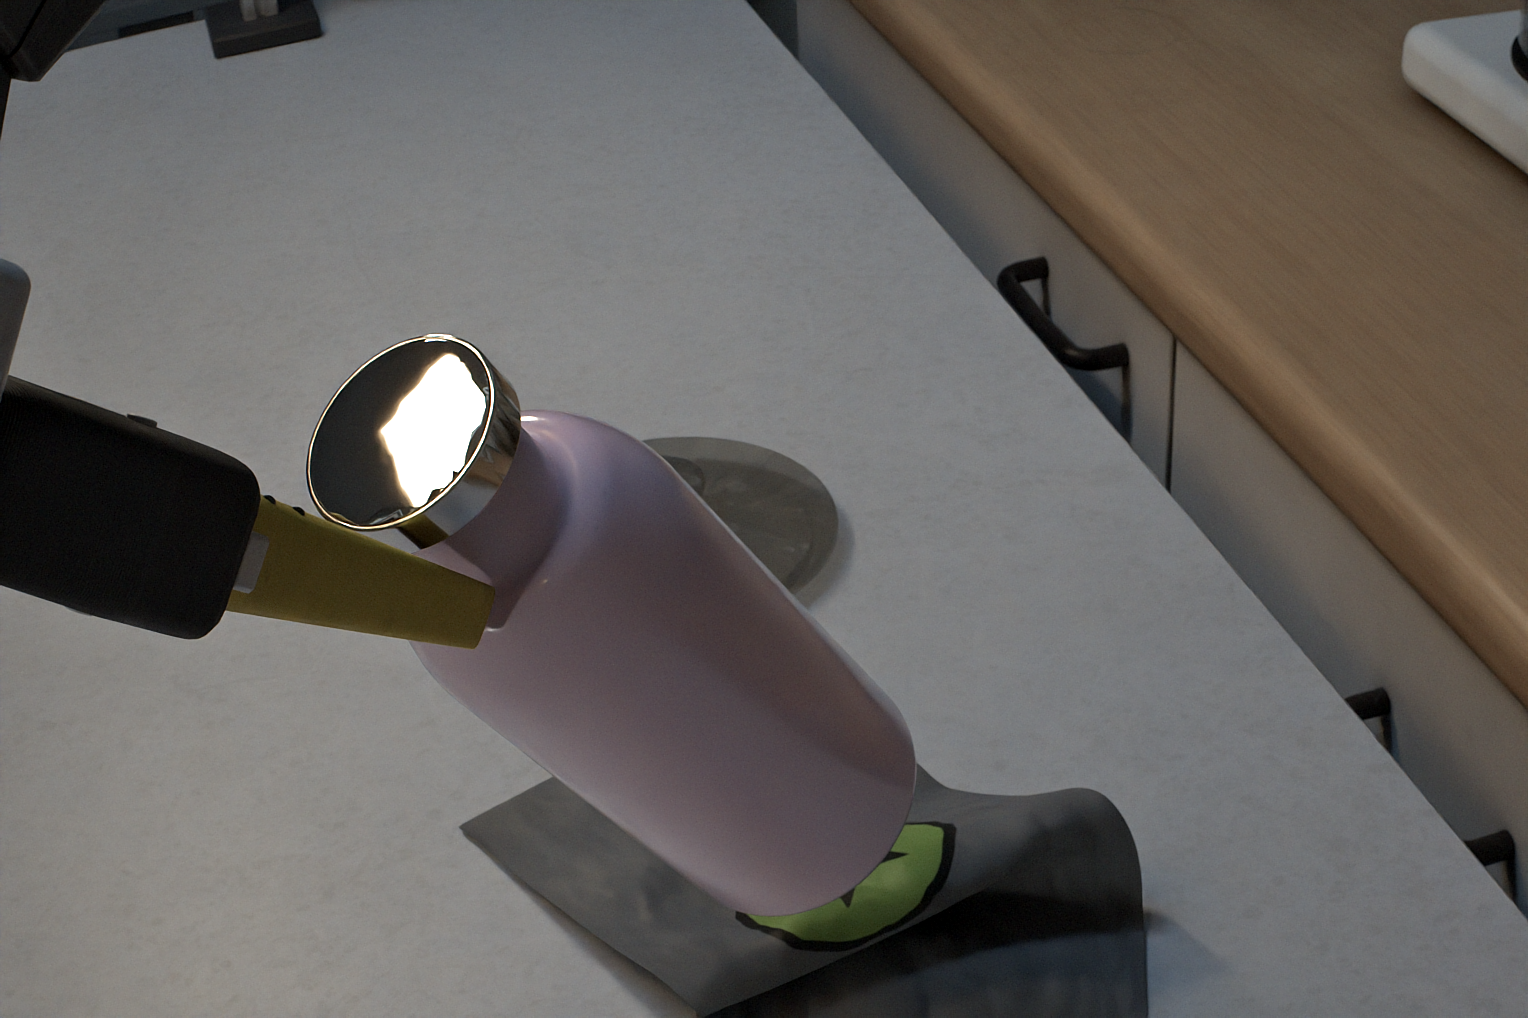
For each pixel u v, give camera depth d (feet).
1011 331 3.251
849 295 3.323
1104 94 3.850
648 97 3.847
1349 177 3.631
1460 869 2.433
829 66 4.821
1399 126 3.784
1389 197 3.582
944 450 3.015
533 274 3.368
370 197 3.567
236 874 2.380
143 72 3.987
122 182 3.633
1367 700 3.233
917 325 3.260
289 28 4.040
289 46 4.053
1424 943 2.348
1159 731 2.592
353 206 3.544
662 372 3.155
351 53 4.018
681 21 4.105
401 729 2.567
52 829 2.425
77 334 3.246
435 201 3.553
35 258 3.434
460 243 3.444
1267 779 2.535
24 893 2.347
